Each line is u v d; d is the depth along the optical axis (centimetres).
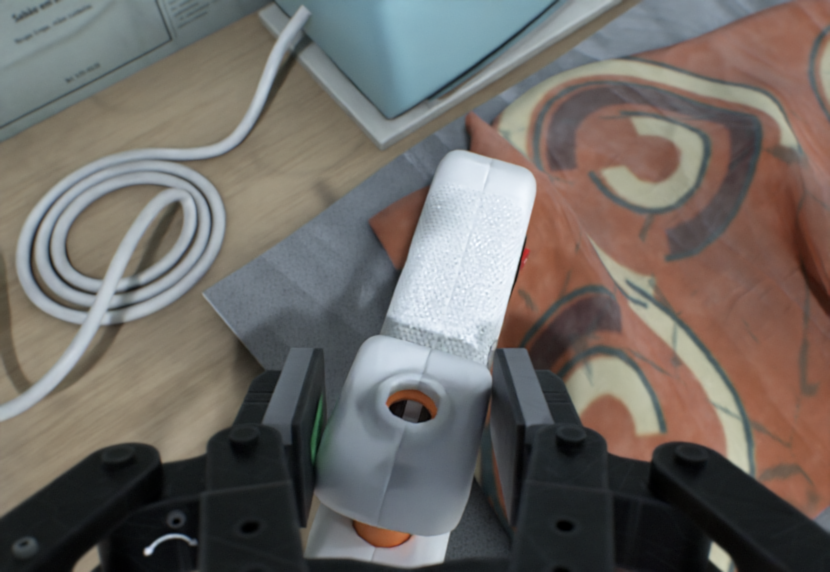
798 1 41.5
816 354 32.8
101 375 32.7
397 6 32.2
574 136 37.1
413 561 17.2
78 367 32.8
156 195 32.9
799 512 10.2
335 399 31.9
